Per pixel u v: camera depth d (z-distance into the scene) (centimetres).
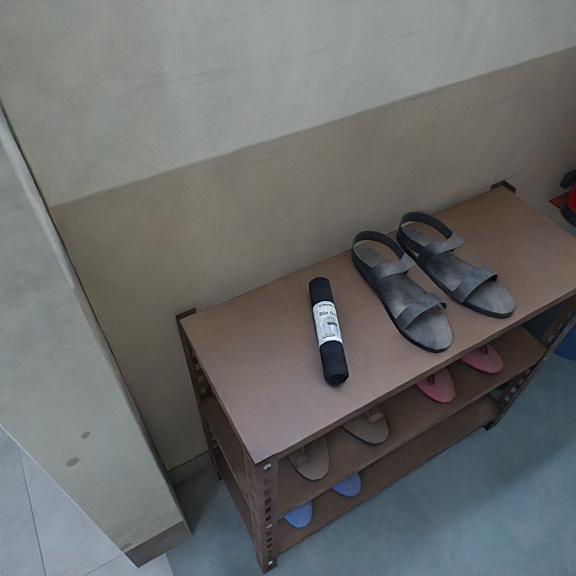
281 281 92.4
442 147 94.8
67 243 66.4
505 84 91.6
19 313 51.1
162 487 97.5
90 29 50.5
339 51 67.9
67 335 56.7
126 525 101.0
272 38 61.5
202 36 56.9
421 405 108.7
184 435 120.2
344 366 76.2
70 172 59.8
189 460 130.5
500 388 155.6
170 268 79.4
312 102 71.5
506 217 105.2
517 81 92.8
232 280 89.5
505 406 135.5
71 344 58.0
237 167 72.5
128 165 63.2
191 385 106.4
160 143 63.4
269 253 89.7
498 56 85.3
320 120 74.5
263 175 76.1
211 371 79.3
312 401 76.0
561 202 132.8
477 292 88.7
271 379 78.5
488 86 89.5
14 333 52.5
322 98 71.9
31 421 63.7
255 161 73.5
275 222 84.9
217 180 72.2
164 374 98.5
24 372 57.2
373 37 69.2
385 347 82.7
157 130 62.0
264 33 60.5
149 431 110.5
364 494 125.1
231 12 56.7
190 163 67.8
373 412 105.8
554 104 104.7
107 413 71.1
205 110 63.5
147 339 88.5
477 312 87.9
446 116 89.1
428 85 81.3
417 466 130.7
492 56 84.6
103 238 68.8
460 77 84.0
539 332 132.7
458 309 88.3
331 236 95.9
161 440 116.0
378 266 86.2
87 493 83.8
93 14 49.8
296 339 83.7
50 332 55.0
